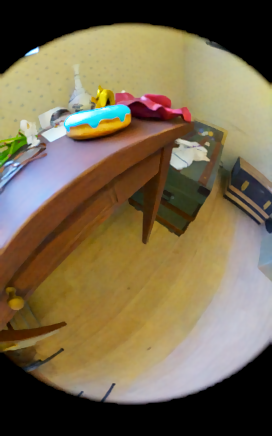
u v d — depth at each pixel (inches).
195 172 18.58
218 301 20.00
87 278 26.56
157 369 9.75
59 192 2.83
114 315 21.16
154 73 16.98
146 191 15.23
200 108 33.15
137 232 33.66
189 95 30.91
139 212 37.49
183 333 16.68
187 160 18.57
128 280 26.31
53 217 3.04
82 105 10.39
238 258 25.78
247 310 14.60
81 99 9.68
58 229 5.32
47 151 4.71
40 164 3.89
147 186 14.37
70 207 3.42
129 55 8.79
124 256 29.89
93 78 11.06
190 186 18.53
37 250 4.62
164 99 7.07
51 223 3.07
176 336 16.48
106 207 7.81
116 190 7.68
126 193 8.90
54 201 2.82
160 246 30.96
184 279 25.32
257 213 28.93
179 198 22.28
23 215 2.35
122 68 11.89
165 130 5.23
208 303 20.40
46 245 5.04
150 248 30.82
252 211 30.43
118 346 15.75
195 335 15.51
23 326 13.48
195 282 24.44
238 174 28.49
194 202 20.15
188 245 30.48
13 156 6.66
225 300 19.56
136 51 7.92
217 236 31.03
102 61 8.19
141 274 27.05
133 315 21.12
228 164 43.19
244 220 33.19
